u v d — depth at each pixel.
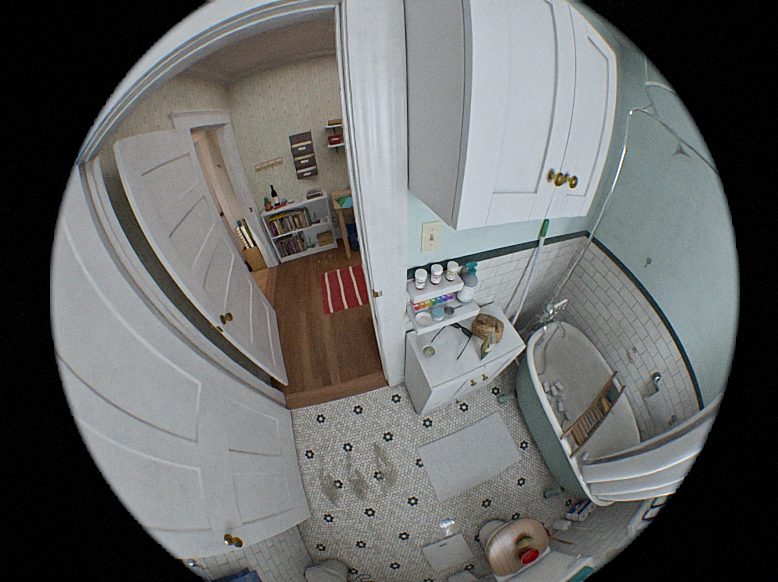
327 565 0.438
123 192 0.265
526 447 1.123
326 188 2.468
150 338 0.374
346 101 0.334
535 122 0.232
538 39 0.095
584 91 0.160
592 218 0.935
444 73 0.200
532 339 1.158
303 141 1.911
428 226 0.632
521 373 1.212
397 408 1.463
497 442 1.198
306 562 0.449
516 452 1.111
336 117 1.837
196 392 0.551
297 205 2.252
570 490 0.580
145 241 0.480
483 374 0.965
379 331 0.978
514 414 1.334
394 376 1.453
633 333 0.737
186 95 0.458
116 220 0.221
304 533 0.696
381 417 1.416
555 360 1.366
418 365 0.944
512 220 0.383
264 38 0.492
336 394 1.537
